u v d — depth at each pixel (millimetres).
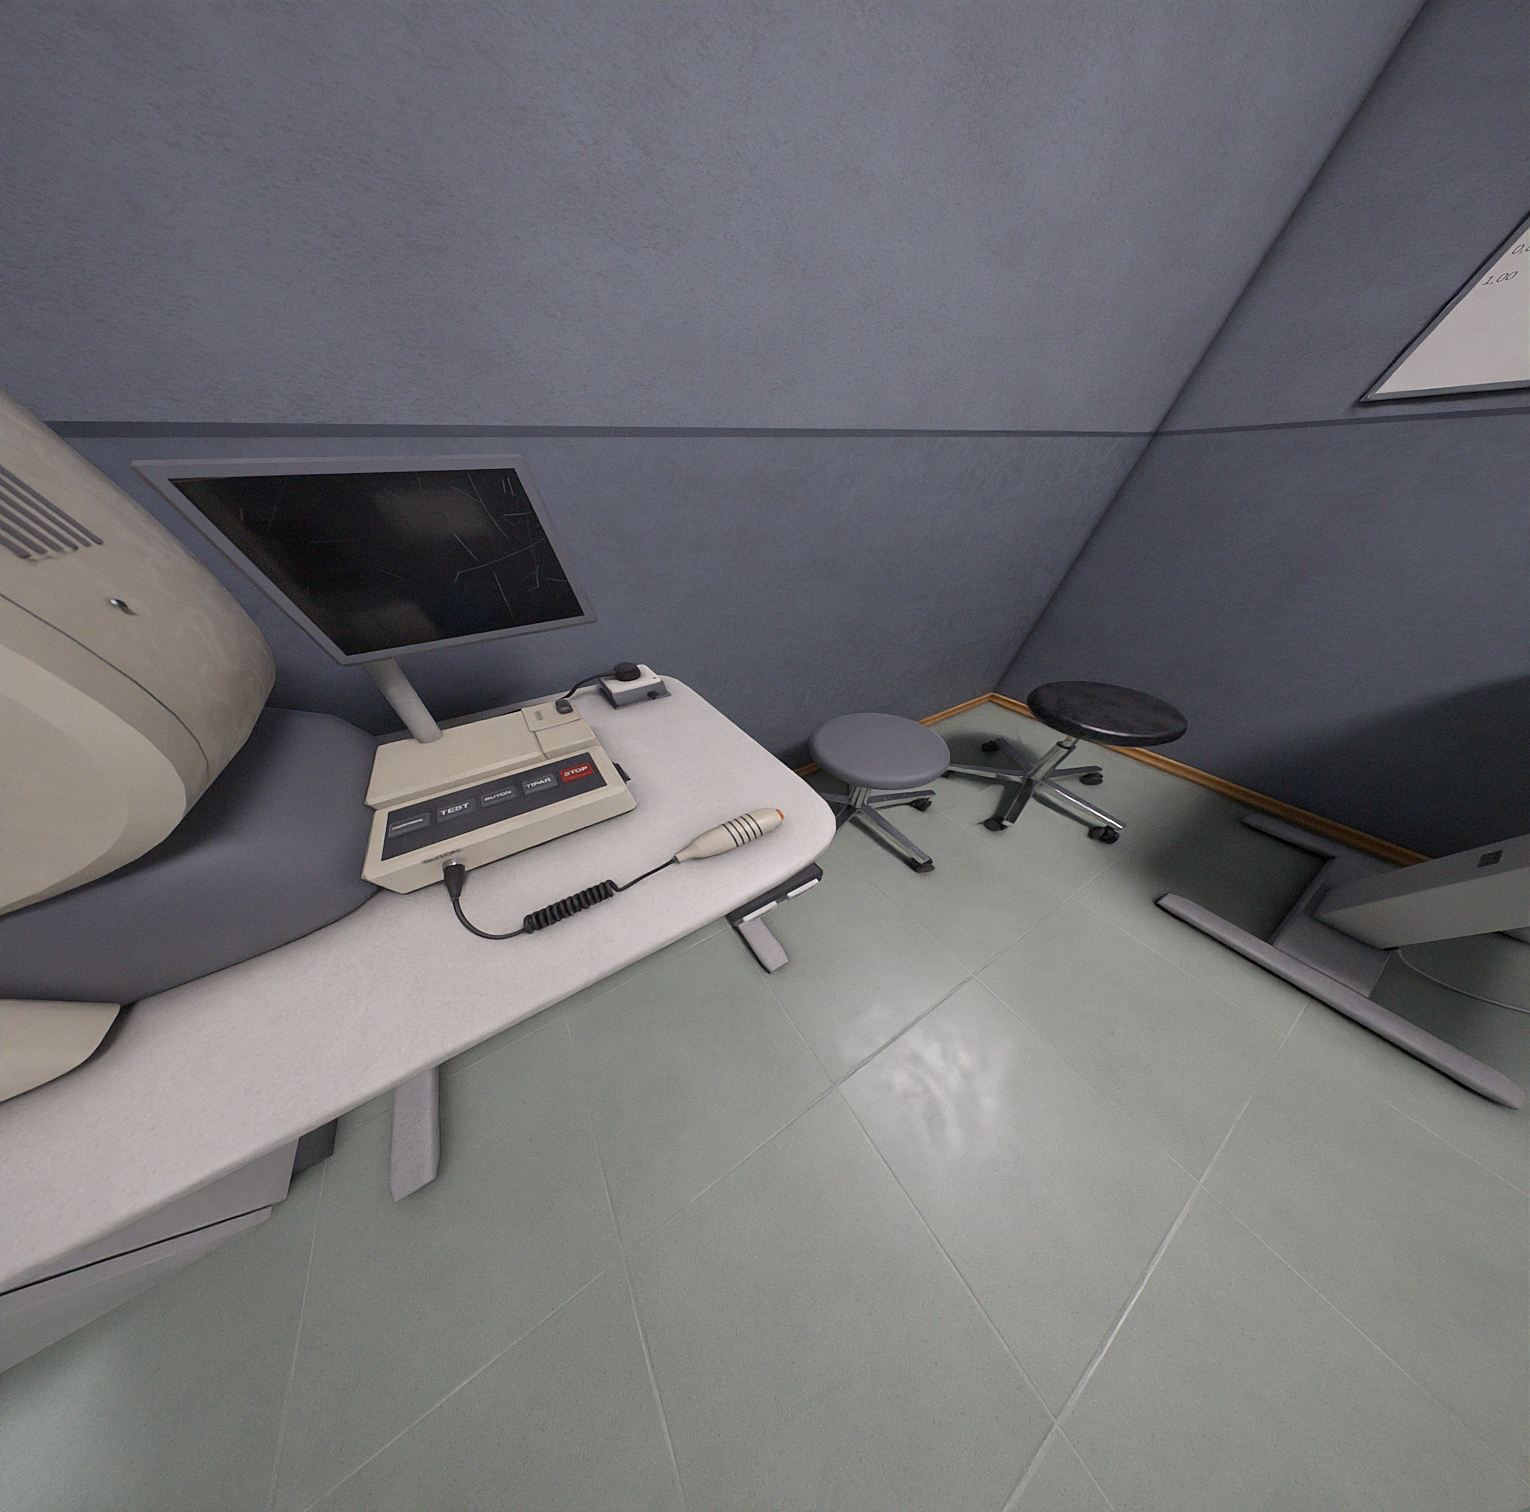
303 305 331
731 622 785
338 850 317
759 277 454
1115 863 1069
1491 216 629
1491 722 842
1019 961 867
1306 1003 785
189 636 237
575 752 436
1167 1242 552
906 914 966
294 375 352
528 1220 586
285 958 306
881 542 829
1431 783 942
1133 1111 664
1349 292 744
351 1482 436
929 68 406
